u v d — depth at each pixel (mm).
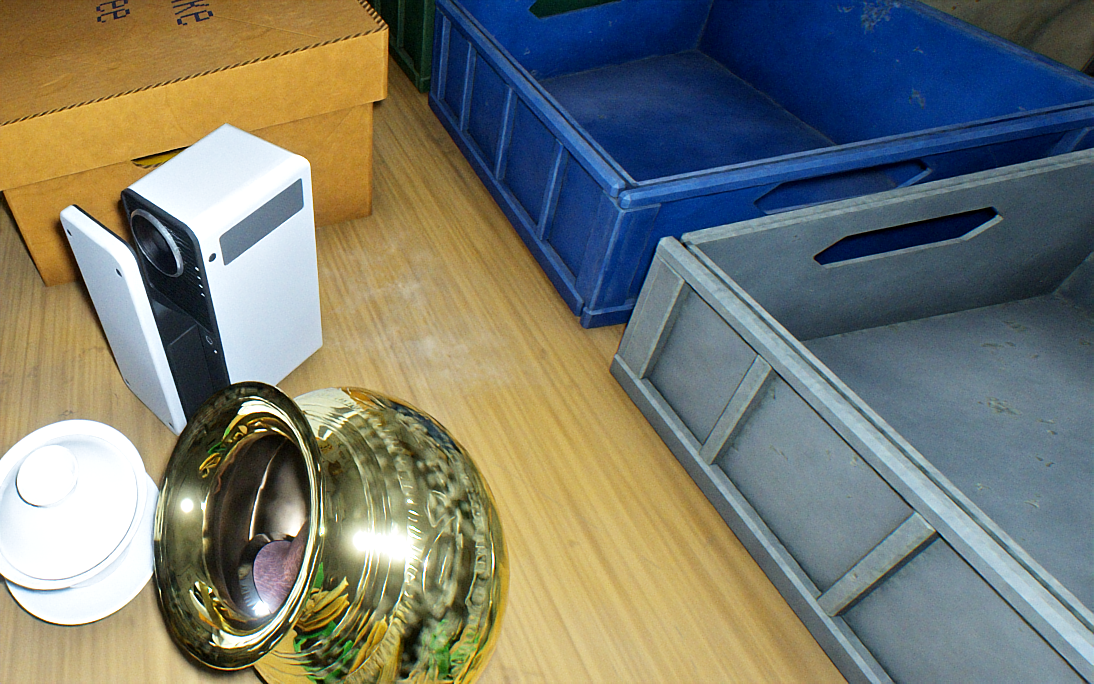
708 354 345
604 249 408
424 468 280
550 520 374
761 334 301
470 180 587
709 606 330
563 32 615
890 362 382
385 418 302
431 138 642
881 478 266
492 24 609
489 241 532
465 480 281
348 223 584
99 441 404
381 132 667
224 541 373
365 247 559
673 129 558
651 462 384
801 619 312
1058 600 214
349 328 502
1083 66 784
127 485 378
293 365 474
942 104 428
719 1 590
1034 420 344
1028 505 319
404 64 717
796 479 307
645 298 374
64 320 579
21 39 606
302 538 318
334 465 291
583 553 359
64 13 627
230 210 360
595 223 414
